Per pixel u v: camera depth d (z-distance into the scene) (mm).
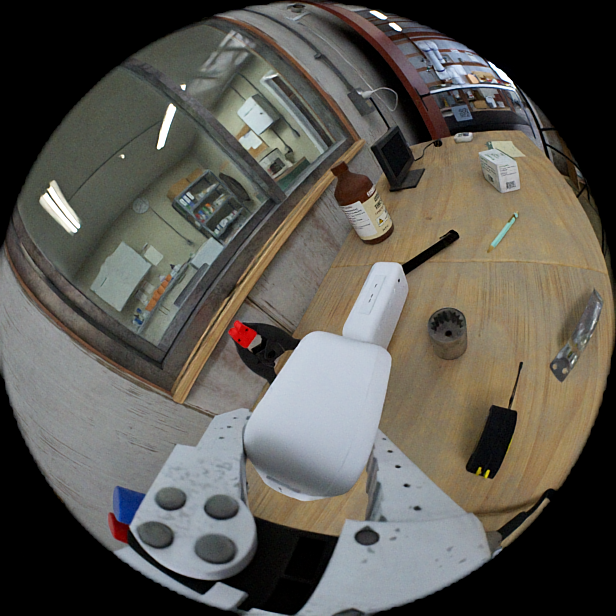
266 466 59
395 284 268
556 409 97
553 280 157
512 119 1135
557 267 155
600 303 61
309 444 57
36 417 101
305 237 449
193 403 312
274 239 394
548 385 119
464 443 158
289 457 56
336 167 342
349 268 451
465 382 195
